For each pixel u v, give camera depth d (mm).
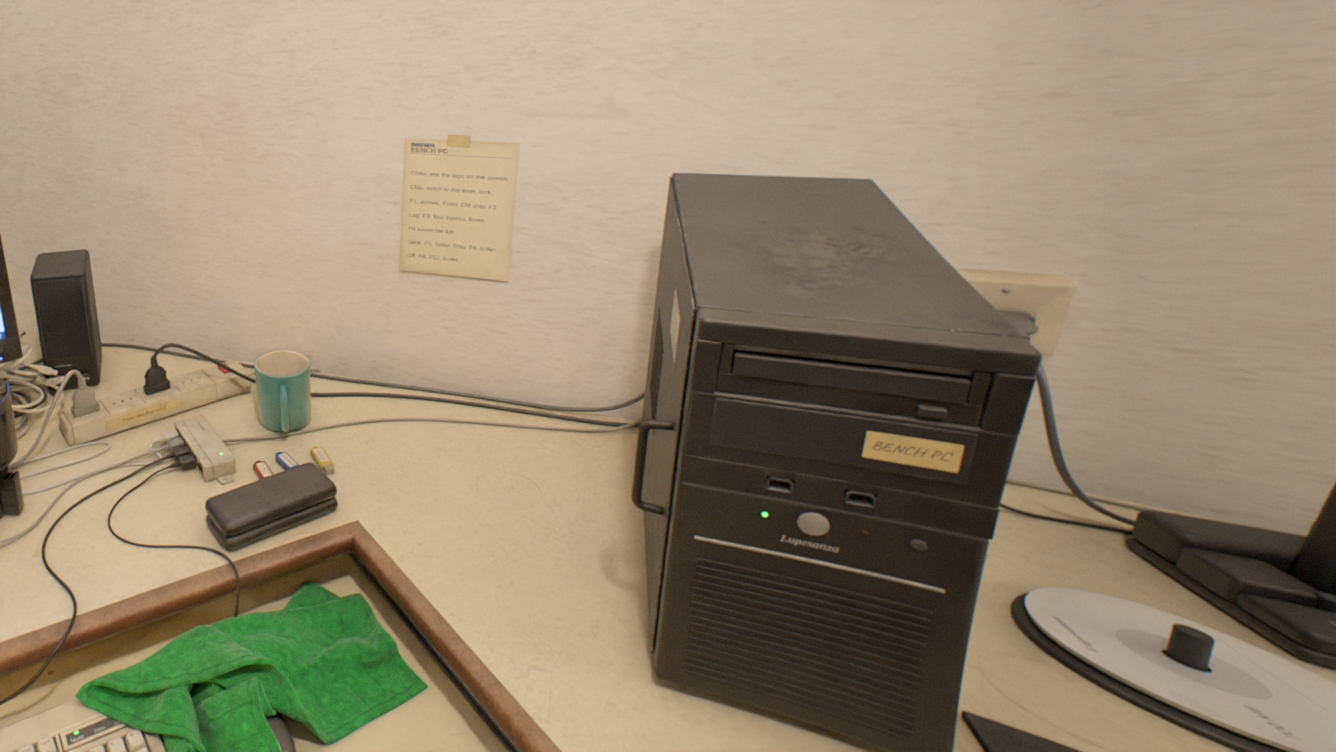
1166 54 903
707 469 701
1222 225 936
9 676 969
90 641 918
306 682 915
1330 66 886
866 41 967
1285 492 1003
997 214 981
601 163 1117
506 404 1244
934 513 648
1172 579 923
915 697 703
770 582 712
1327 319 945
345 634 972
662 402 867
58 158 1461
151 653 983
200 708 868
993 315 639
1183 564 910
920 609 676
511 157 1158
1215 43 894
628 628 858
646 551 918
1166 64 905
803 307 667
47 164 1475
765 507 693
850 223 816
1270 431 986
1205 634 814
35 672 972
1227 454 1002
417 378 1332
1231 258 943
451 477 1096
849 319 645
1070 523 979
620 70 1071
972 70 945
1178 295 963
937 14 939
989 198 978
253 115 1287
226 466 1123
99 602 939
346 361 1372
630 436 1153
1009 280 975
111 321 1541
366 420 1221
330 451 1165
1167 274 959
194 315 1462
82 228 1493
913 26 949
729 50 1019
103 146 1415
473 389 1301
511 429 1185
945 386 616
